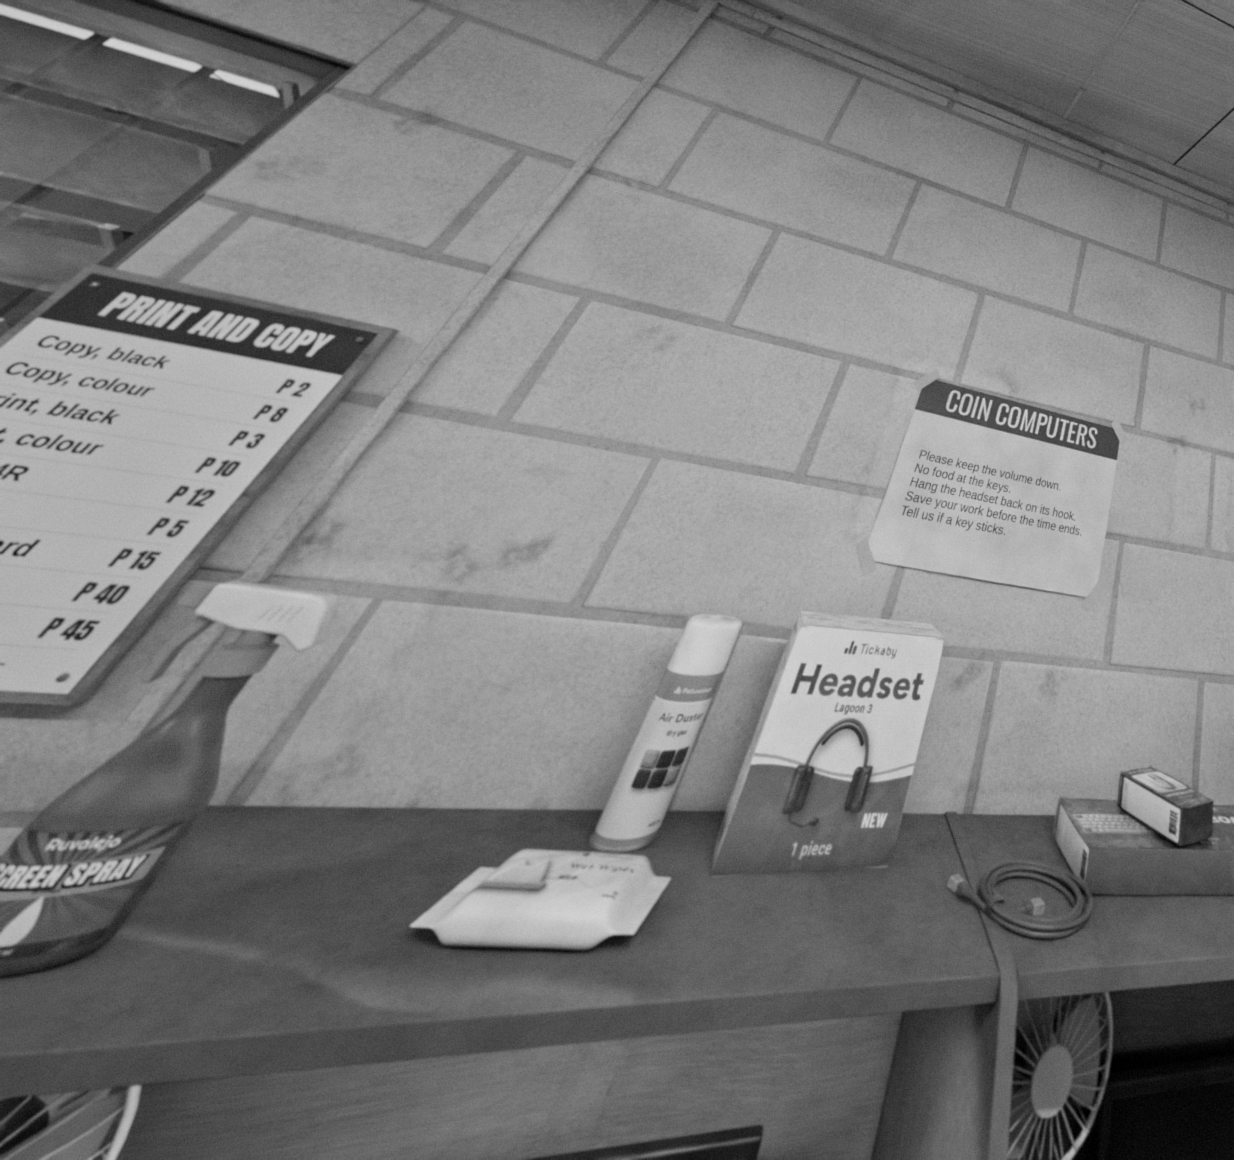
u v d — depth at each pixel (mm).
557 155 928
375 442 717
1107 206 1376
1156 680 992
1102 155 1422
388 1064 542
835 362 981
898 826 674
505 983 437
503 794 650
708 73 1090
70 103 2378
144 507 612
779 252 1013
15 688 541
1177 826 732
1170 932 633
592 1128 574
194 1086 501
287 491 671
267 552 642
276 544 647
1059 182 1344
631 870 529
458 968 443
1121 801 796
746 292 966
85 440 613
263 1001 394
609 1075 591
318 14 869
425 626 675
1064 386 1140
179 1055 360
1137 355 1242
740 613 798
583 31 1024
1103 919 634
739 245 991
